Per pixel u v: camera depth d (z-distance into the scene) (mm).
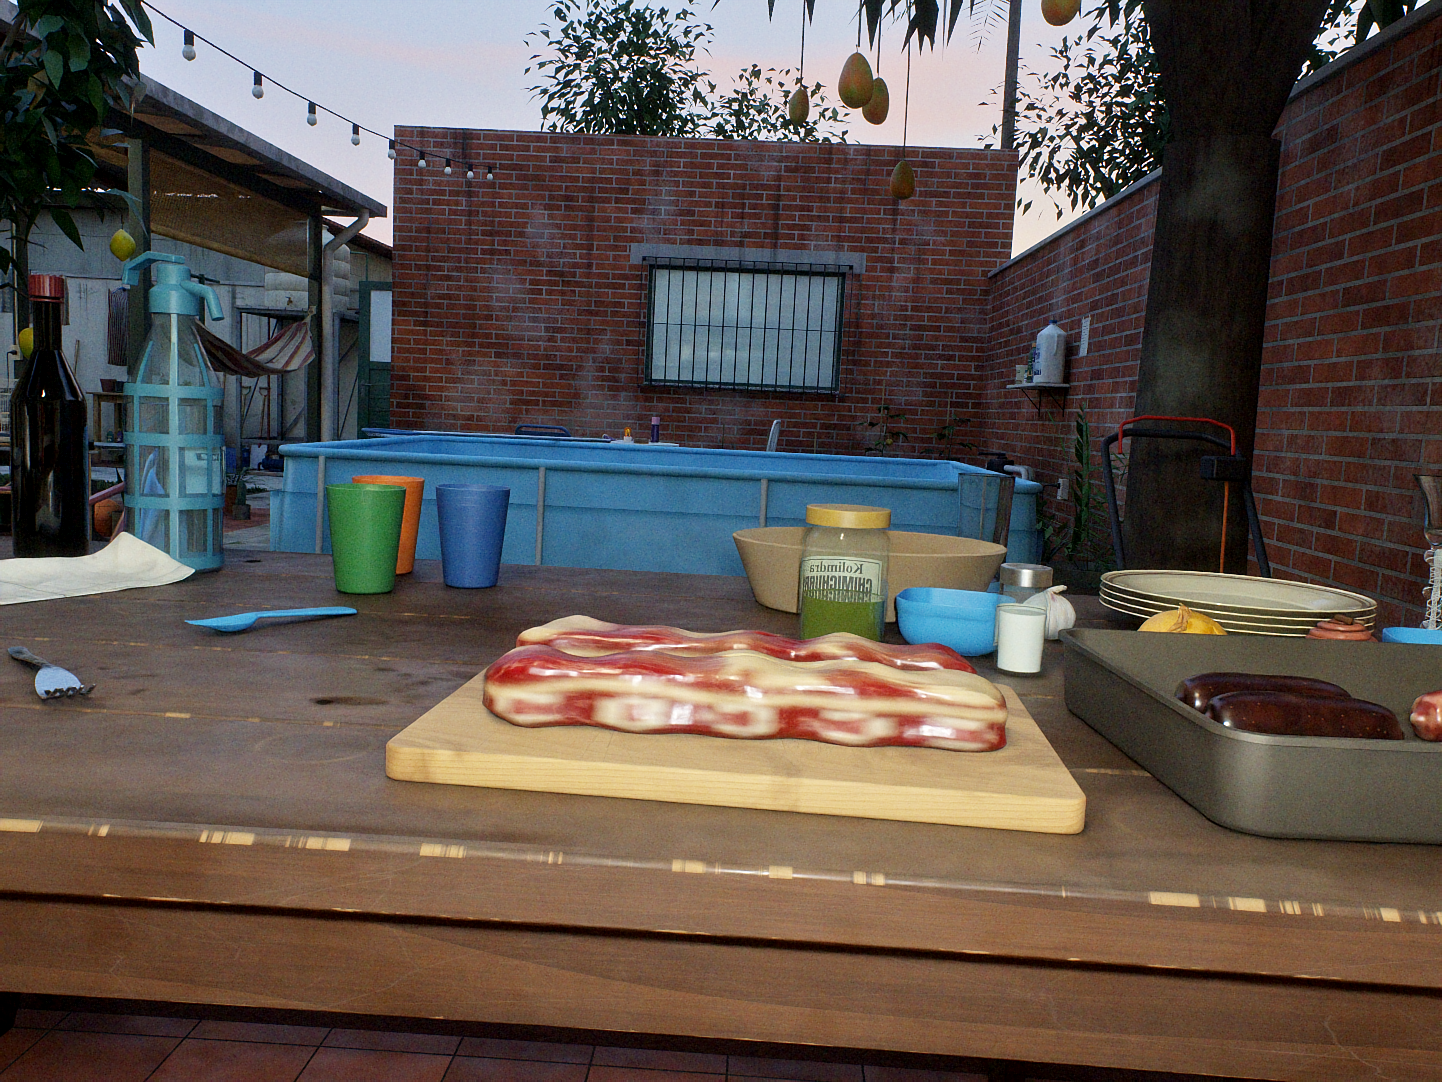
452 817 554
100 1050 1680
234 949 600
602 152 9306
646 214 9344
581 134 9298
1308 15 3045
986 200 9211
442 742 612
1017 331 8165
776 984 588
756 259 9343
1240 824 581
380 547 1142
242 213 7707
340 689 780
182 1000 604
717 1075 1685
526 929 591
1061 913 506
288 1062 1669
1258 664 838
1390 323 3290
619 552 4381
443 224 9427
